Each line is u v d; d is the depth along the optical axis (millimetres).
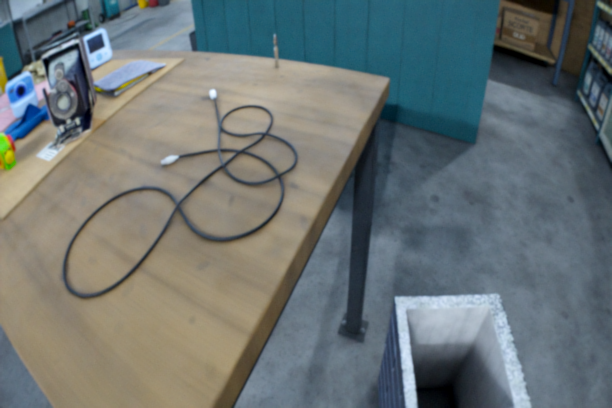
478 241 1512
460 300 841
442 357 960
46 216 473
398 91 2161
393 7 1901
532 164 1938
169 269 396
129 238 434
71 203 494
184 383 298
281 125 622
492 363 774
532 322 1189
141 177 531
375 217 1651
